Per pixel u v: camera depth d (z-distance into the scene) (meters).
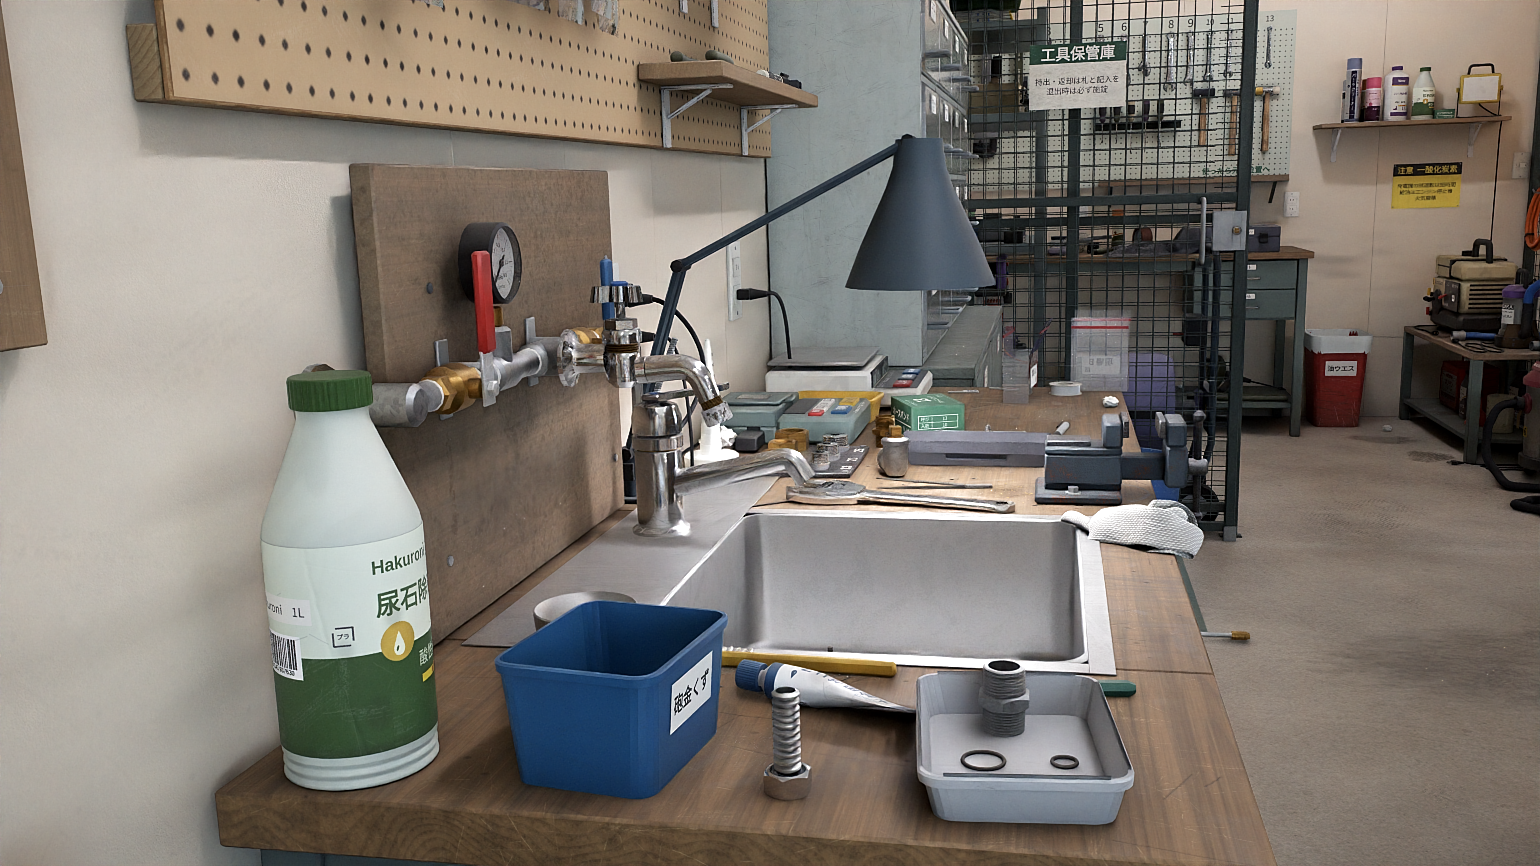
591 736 0.740
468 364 0.991
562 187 1.246
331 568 0.737
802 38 2.213
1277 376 6.581
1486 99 6.085
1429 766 2.690
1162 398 4.501
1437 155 6.306
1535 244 5.937
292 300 0.867
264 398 0.838
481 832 0.737
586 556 1.240
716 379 1.962
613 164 1.493
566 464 1.264
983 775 0.693
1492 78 6.063
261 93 0.791
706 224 1.896
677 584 1.142
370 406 0.872
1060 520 1.327
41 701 0.658
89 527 0.688
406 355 0.949
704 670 0.794
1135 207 6.624
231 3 0.762
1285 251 6.019
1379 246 6.431
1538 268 6.309
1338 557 4.171
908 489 1.485
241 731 0.819
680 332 1.769
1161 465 1.397
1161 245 6.128
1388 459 5.583
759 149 2.119
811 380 2.017
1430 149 6.307
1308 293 6.536
